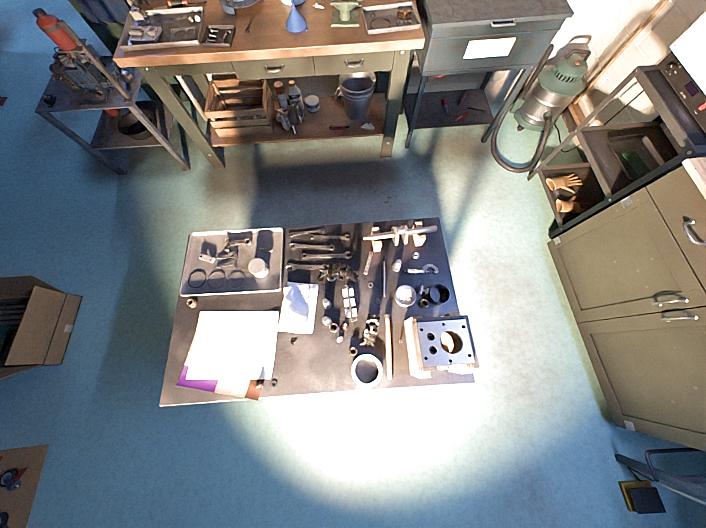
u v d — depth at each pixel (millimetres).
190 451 1489
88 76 1614
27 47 2794
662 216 1148
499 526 1348
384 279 936
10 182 2180
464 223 1961
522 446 1465
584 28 1890
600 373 1480
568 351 1633
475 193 2052
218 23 1416
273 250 991
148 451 1494
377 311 904
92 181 2169
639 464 1319
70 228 2016
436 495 1396
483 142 2220
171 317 1759
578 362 1610
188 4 1472
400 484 1416
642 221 1226
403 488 1409
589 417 1508
